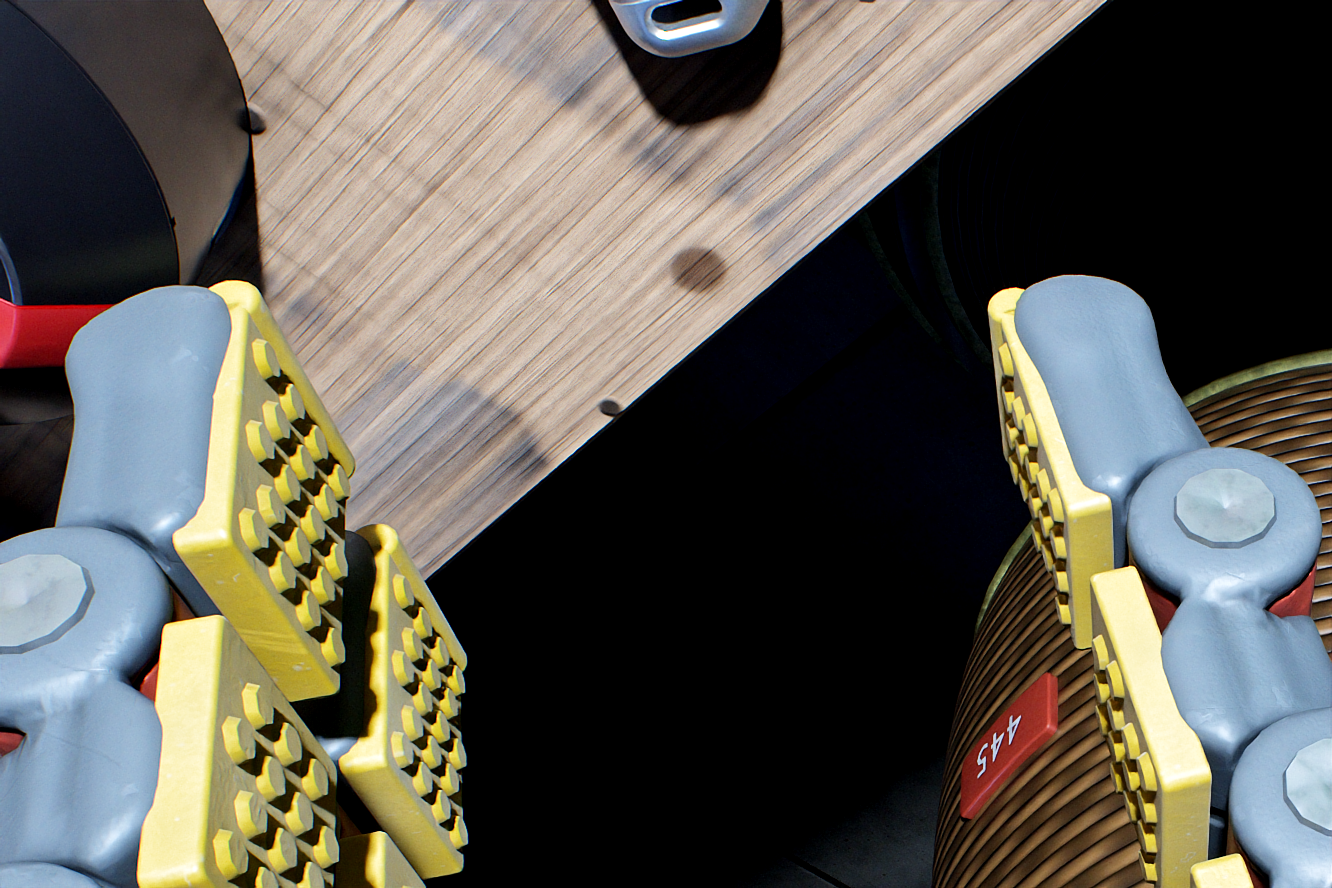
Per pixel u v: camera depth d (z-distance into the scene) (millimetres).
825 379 1343
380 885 124
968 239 1015
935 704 1651
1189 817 118
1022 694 599
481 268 332
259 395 119
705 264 335
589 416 362
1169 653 119
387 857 126
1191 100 872
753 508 1440
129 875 97
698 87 306
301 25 293
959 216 1006
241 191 314
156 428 112
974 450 1408
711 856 1818
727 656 1579
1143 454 129
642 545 1465
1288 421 609
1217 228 813
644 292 339
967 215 1001
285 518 119
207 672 102
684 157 317
